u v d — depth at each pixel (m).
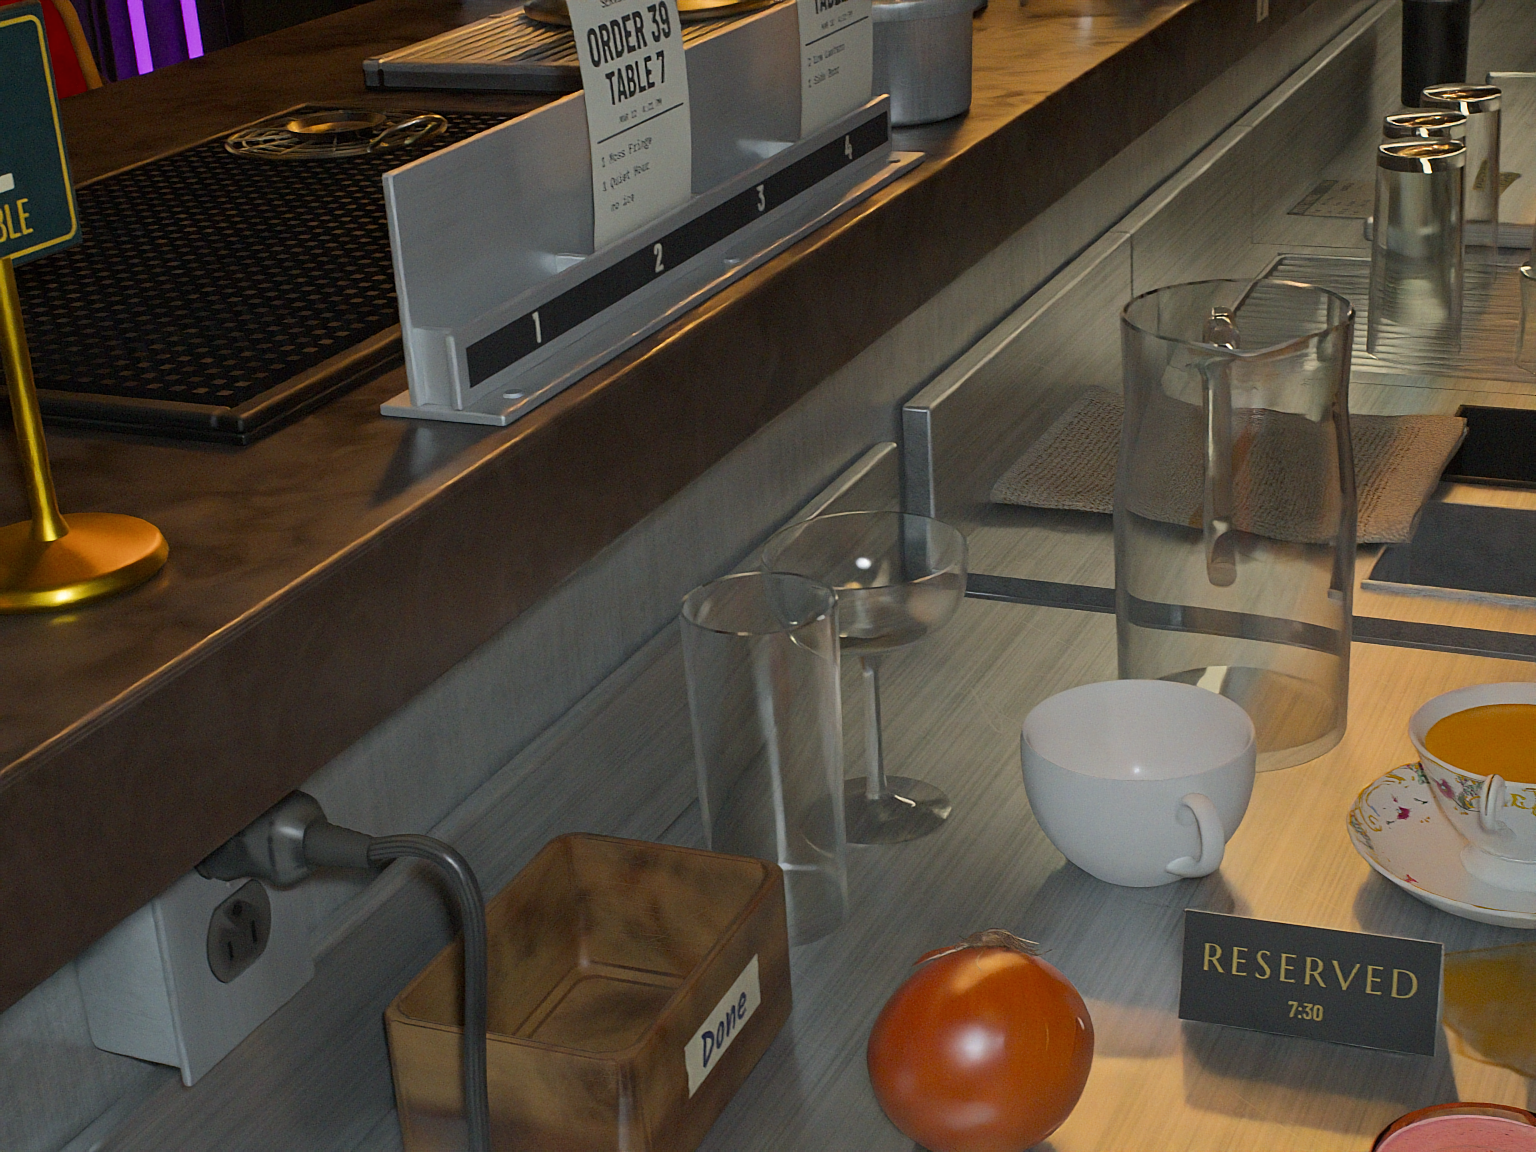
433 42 1.387
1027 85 1.244
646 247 0.894
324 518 0.716
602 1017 0.987
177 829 0.630
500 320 0.805
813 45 1.017
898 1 1.141
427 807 0.971
